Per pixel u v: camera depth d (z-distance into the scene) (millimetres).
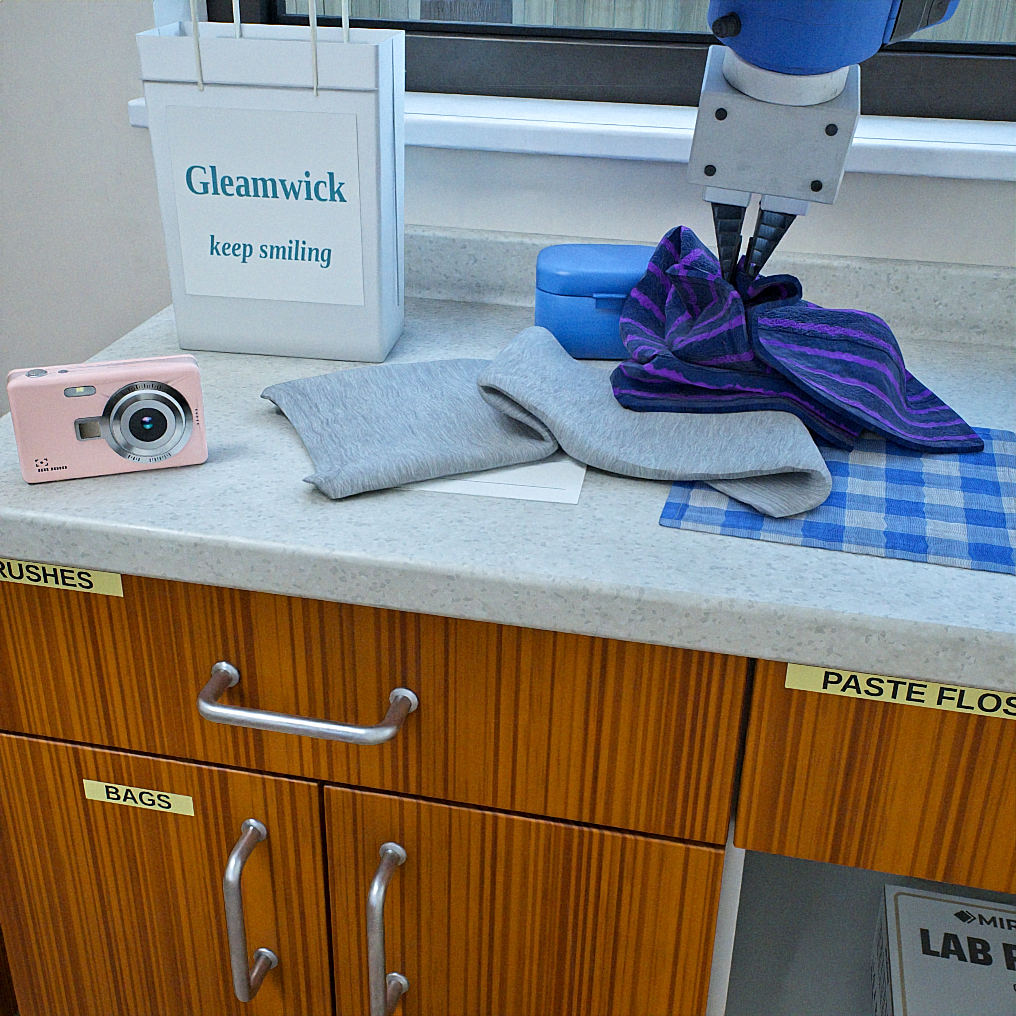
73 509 645
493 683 647
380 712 671
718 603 576
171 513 642
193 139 786
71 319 1070
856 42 606
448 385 766
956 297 885
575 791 666
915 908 928
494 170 935
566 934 712
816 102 638
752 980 968
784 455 664
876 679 596
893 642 564
